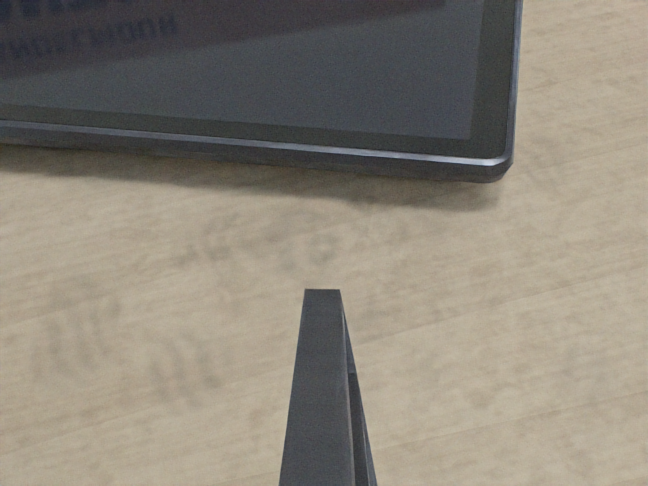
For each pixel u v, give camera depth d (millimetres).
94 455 214
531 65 301
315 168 254
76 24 289
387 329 234
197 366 229
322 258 250
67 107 263
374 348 231
